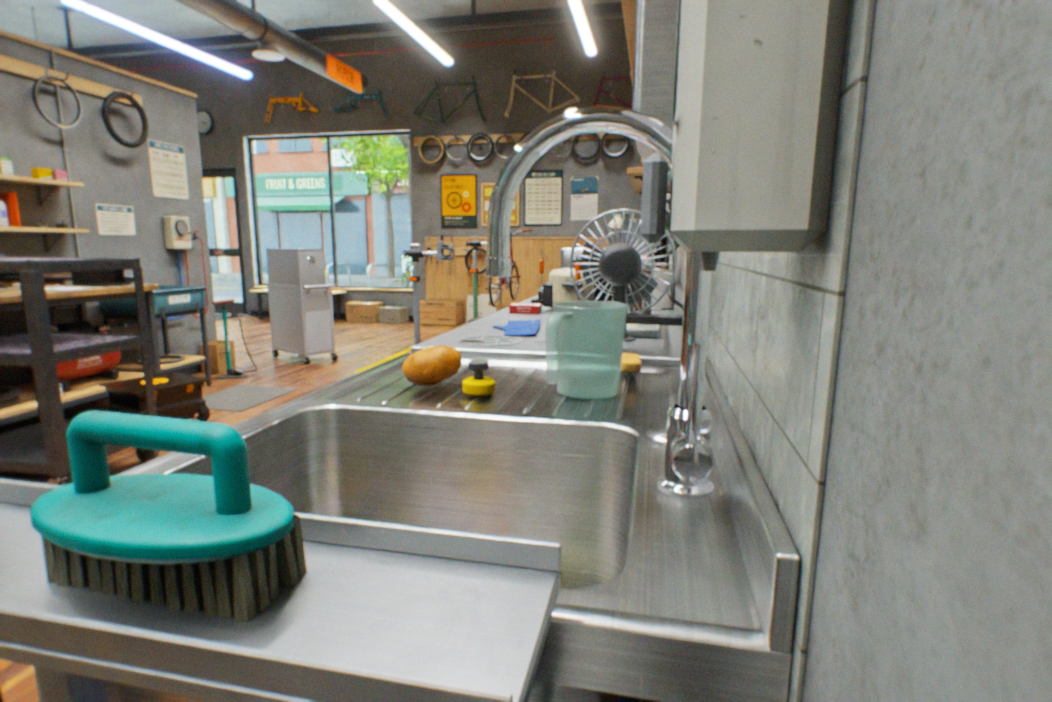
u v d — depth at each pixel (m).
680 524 0.510
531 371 1.149
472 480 0.854
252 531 0.306
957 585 0.179
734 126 0.311
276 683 0.260
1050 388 0.142
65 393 3.591
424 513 0.878
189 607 0.318
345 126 8.740
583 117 0.537
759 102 0.306
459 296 8.810
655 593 0.409
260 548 0.309
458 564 0.368
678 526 0.507
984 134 0.176
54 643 0.286
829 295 0.311
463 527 0.867
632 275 1.223
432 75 8.325
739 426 0.596
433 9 7.398
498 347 1.333
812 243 0.350
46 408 2.498
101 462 0.347
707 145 0.315
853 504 0.271
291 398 4.446
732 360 0.669
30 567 0.362
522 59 8.020
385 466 0.882
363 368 5.538
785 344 0.408
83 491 0.343
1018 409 0.153
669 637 0.365
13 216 3.606
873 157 0.266
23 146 3.783
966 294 0.182
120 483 0.358
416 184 8.658
